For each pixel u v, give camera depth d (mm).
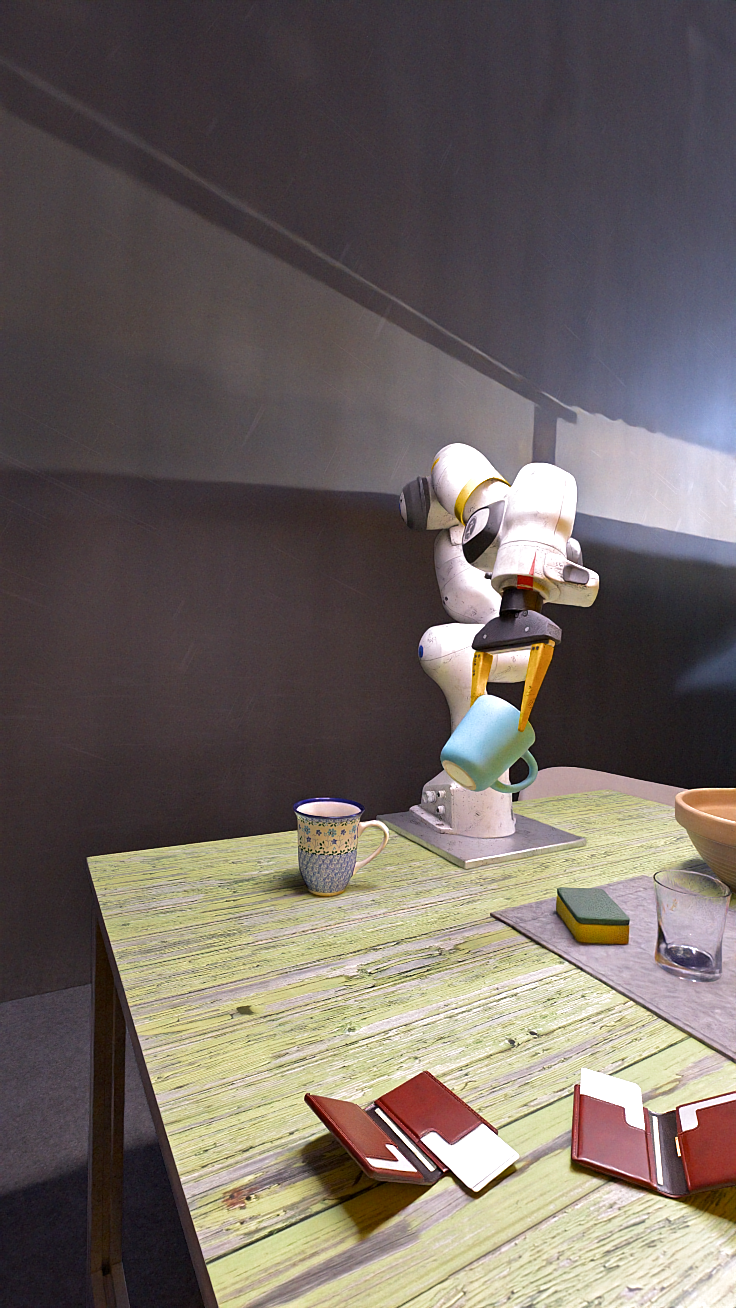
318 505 2510
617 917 742
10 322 1955
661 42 3507
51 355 2016
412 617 2754
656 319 3539
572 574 743
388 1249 360
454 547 1234
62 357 2032
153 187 2156
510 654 1126
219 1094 480
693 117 3670
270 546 2413
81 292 2054
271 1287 335
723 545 3928
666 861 1052
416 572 2758
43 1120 1521
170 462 2216
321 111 2465
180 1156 420
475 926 787
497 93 2913
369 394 2613
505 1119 464
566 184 3155
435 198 2752
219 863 976
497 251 2938
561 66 3117
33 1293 1111
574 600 779
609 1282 343
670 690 3696
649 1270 350
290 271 2421
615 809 1386
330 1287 336
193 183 2224
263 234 2361
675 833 1216
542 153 3066
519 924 787
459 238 2825
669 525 3647
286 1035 556
